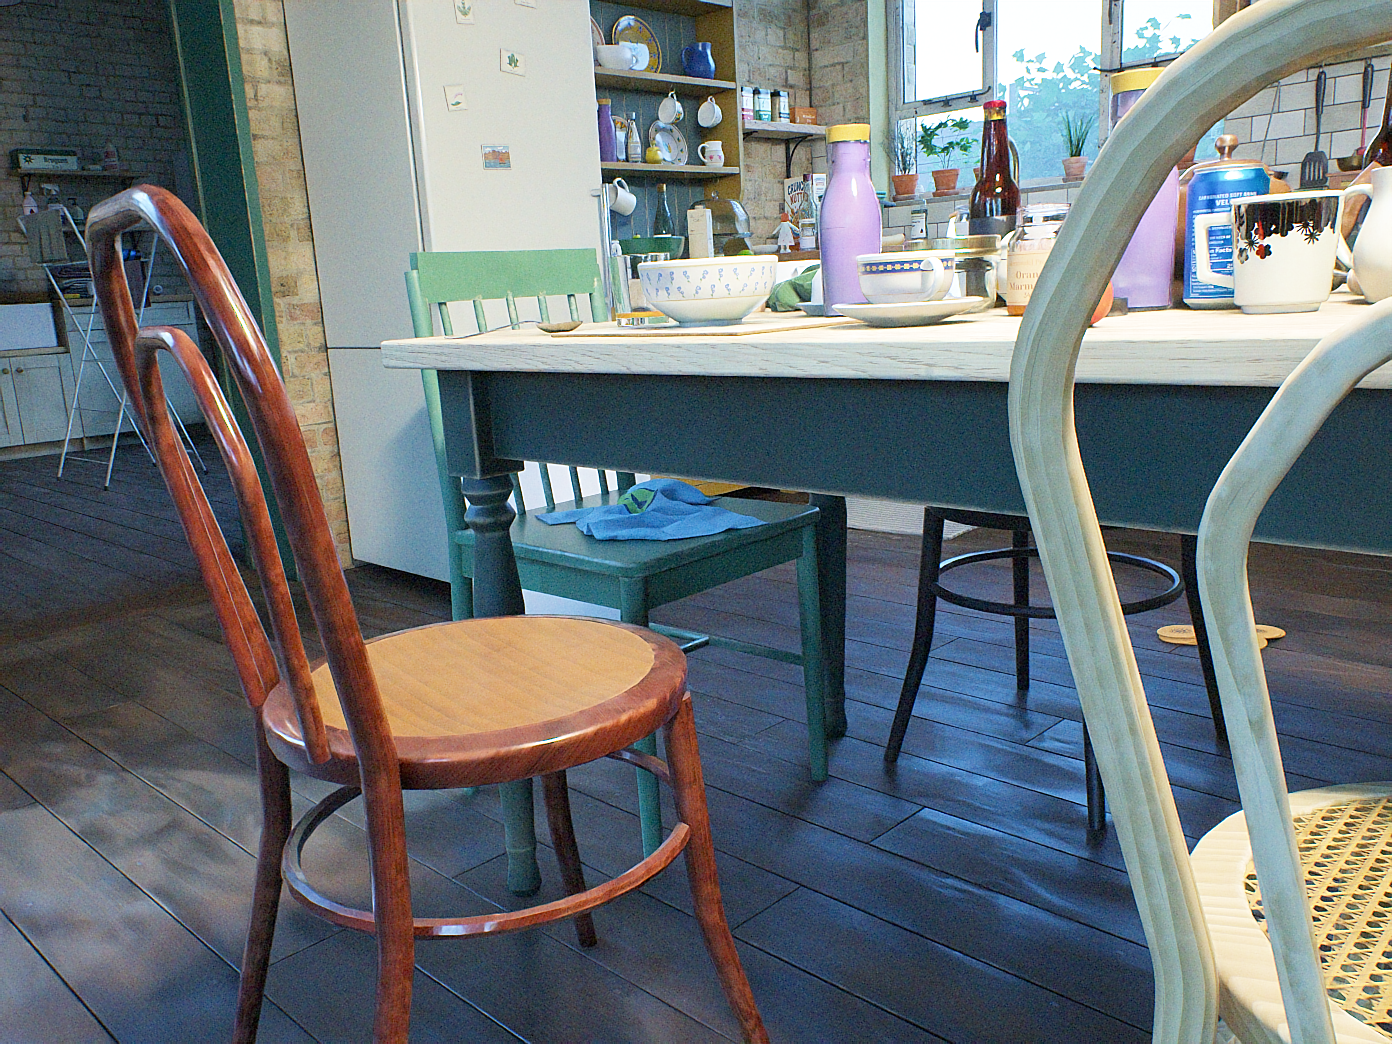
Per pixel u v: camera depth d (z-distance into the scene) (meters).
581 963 1.409
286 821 1.153
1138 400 0.842
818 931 1.447
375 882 0.892
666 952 1.421
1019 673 2.206
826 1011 1.291
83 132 7.427
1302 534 0.781
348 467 3.439
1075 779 1.829
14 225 7.204
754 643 2.600
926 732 2.046
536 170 3.112
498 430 1.412
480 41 2.947
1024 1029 1.243
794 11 4.735
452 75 2.899
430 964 1.426
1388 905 0.775
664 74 3.981
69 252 7.439
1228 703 0.470
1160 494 0.844
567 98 3.161
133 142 7.643
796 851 1.651
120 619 3.123
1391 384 0.667
